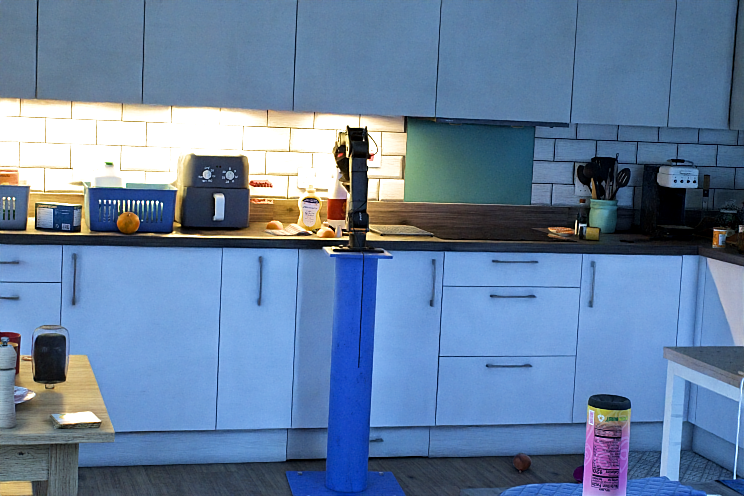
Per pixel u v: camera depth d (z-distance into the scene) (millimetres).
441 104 5740
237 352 5415
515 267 5682
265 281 5412
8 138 5671
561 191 6338
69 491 2968
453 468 5605
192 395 5388
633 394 5890
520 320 5715
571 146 6326
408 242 5524
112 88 5381
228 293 5379
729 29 6045
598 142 6361
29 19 5271
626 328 5846
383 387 5591
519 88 5822
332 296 5491
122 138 5790
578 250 5722
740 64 6014
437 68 5724
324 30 5574
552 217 6330
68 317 5228
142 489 5116
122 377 5308
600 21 5883
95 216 5310
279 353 5460
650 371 5899
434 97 5728
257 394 5456
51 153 5722
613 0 5887
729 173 6552
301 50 5559
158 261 5293
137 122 5804
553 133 6295
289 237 5440
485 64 5770
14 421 2927
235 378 5425
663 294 5873
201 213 5571
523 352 5735
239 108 5520
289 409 5498
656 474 5647
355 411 5125
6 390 2909
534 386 5765
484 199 6246
